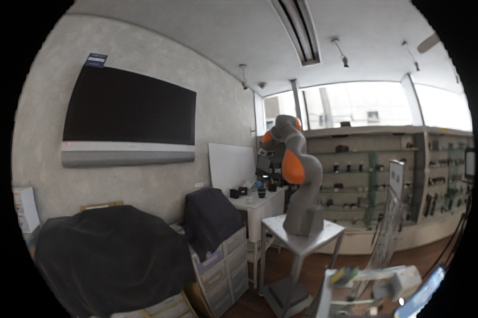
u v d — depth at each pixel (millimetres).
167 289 351
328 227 611
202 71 1075
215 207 893
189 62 934
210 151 1171
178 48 807
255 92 1983
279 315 503
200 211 797
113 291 153
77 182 304
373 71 867
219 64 1238
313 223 567
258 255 1064
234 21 649
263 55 1104
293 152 699
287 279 836
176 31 647
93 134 352
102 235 291
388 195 471
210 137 1189
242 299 845
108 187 476
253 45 954
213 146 1209
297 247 497
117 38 339
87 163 336
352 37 549
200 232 708
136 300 206
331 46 779
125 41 404
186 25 612
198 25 643
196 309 658
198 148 1071
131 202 591
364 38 481
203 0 400
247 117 1754
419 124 562
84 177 348
